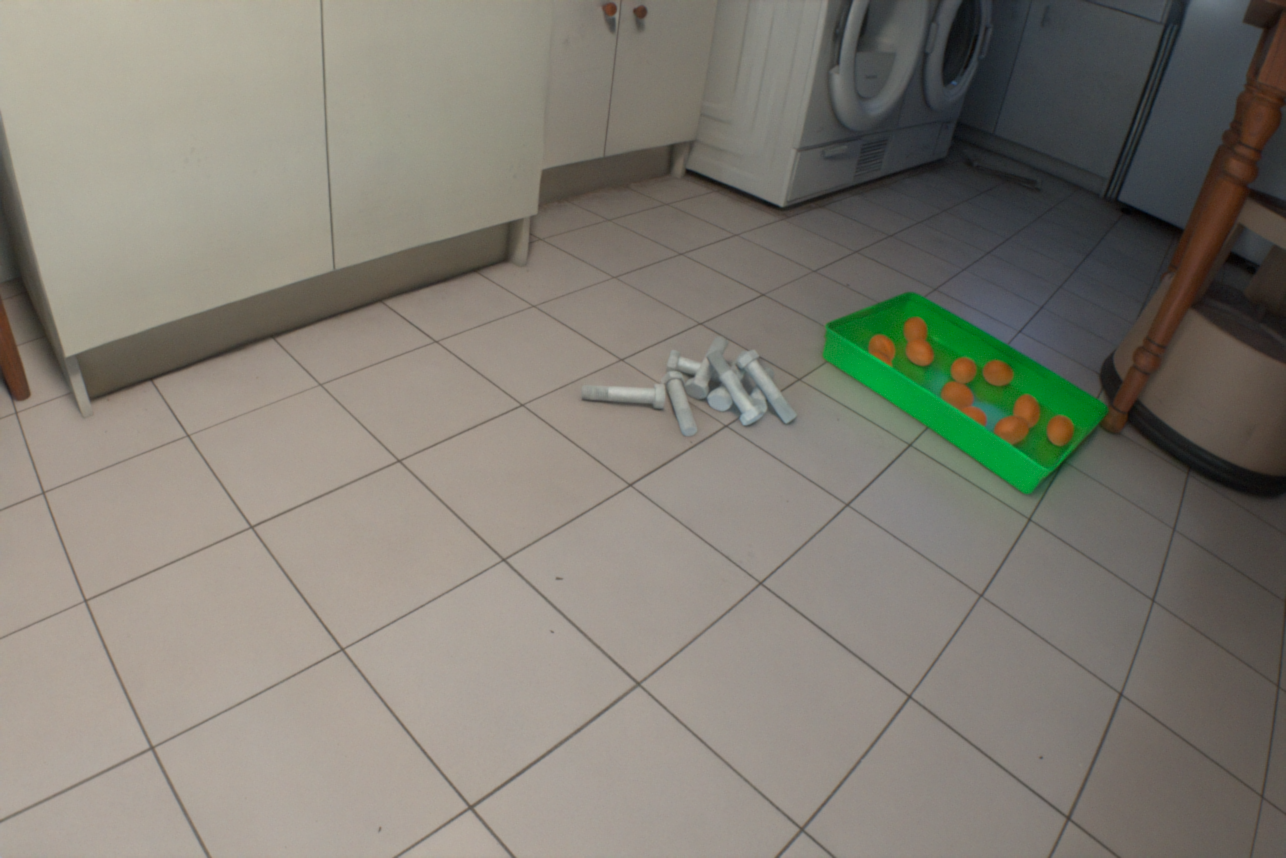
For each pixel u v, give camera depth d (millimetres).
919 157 2119
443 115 1071
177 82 805
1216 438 896
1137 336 1055
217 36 805
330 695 654
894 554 808
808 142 1602
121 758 582
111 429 952
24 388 988
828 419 1025
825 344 1142
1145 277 1620
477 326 1196
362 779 587
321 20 880
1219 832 481
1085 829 512
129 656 670
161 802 553
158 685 647
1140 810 516
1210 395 894
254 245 989
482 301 1264
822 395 1074
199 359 1090
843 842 534
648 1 1440
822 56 1464
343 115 969
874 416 1035
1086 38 2050
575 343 1164
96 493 851
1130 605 725
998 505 877
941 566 791
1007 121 2419
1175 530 830
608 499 881
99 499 843
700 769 599
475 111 1103
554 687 670
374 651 696
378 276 1229
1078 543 816
